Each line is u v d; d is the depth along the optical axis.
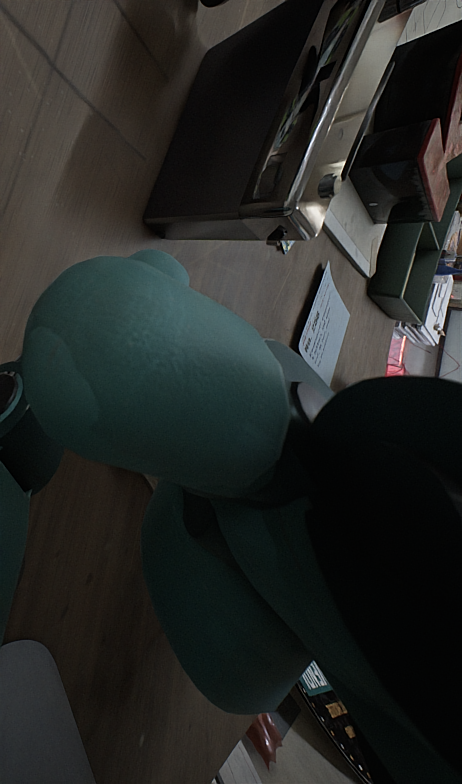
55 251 0.122
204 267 0.198
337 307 0.372
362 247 0.379
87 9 0.119
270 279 0.261
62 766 0.112
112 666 0.170
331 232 0.318
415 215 0.358
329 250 0.335
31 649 0.132
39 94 0.111
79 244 0.130
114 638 0.170
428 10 0.351
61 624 0.147
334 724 2.123
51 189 0.118
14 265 0.111
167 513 0.052
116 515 0.165
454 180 0.542
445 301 3.585
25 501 0.054
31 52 0.107
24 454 0.053
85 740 0.162
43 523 0.135
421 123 0.285
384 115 0.323
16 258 0.112
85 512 0.150
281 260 0.270
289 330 0.298
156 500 0.057
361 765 2.058
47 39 0.111
